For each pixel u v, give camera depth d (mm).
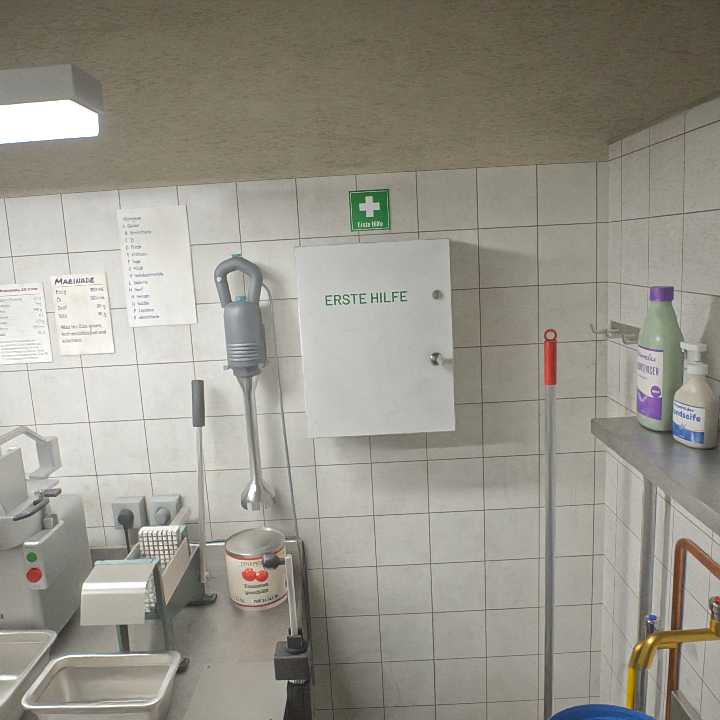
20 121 942
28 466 1696
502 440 1665
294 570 1706
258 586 1530
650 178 1321
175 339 1631
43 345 1636
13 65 1520
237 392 1653
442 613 1753
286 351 1633
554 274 1590
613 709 1185
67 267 1603
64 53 1514
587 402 1645
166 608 1311
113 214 1579
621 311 1517
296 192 1564
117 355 1640
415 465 1680
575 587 1735
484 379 1638
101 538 1728
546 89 1515
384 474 1686
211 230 1583
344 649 1776
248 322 1523
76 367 1647
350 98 1525
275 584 1550
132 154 1554
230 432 1672
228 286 1549
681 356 1060
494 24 1491
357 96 1524
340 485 1692
